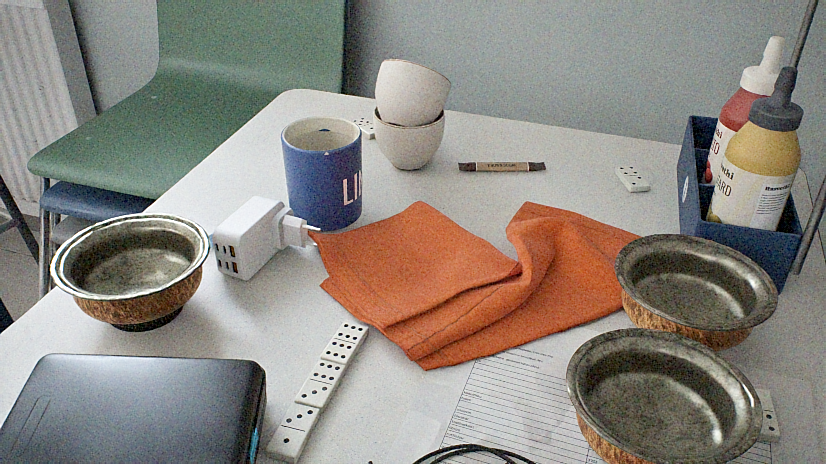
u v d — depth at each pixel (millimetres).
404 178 870
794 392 595
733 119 712
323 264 729
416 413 571
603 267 700
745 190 658
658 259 664
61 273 613
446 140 951
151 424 493
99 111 1768
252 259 699
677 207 825
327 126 787
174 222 681
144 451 474
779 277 684
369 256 727
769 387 599
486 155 919
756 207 662
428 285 686
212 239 686
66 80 1623
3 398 579
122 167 1187
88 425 488
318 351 628
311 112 1014
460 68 1421
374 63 1473
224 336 641
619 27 1288
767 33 1220
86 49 1679
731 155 661
